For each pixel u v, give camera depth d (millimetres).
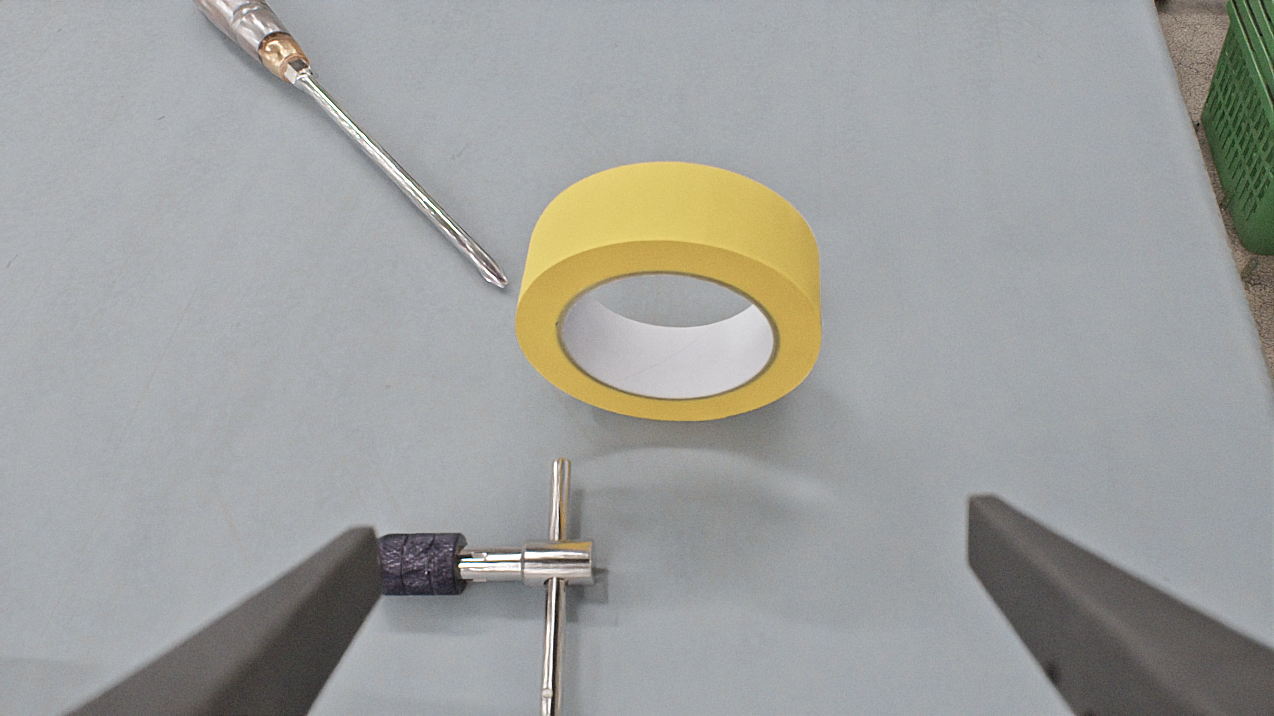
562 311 327
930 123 471
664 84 502
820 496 360
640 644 332
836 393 385
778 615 335
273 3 571
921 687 317
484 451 382
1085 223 427
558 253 307
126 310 439
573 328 355
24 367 424
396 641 339
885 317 405
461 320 421
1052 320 398
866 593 337
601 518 361
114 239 466
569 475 357
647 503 363
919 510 353
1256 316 1448
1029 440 367
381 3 563
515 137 487
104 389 413
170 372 416
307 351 417
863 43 510
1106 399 375
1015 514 115
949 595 334
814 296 318
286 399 403
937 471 362
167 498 380
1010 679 316
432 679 330
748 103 489
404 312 426
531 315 330
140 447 395
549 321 332
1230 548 337
